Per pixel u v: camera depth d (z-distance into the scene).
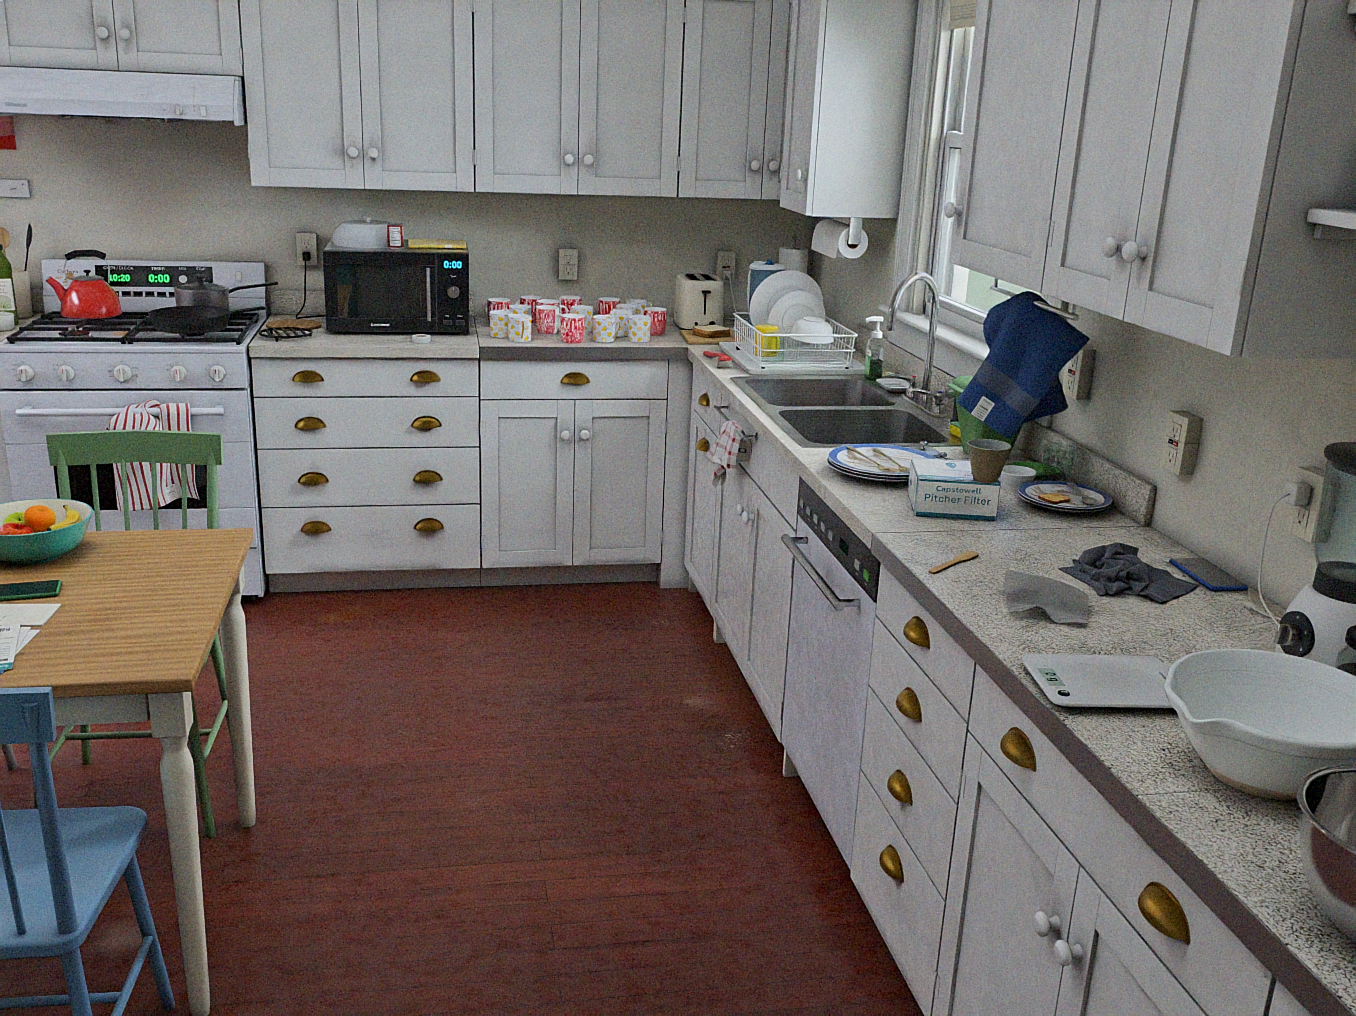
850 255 4.043
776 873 2.956
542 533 4.506
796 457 3.054
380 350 4.167
